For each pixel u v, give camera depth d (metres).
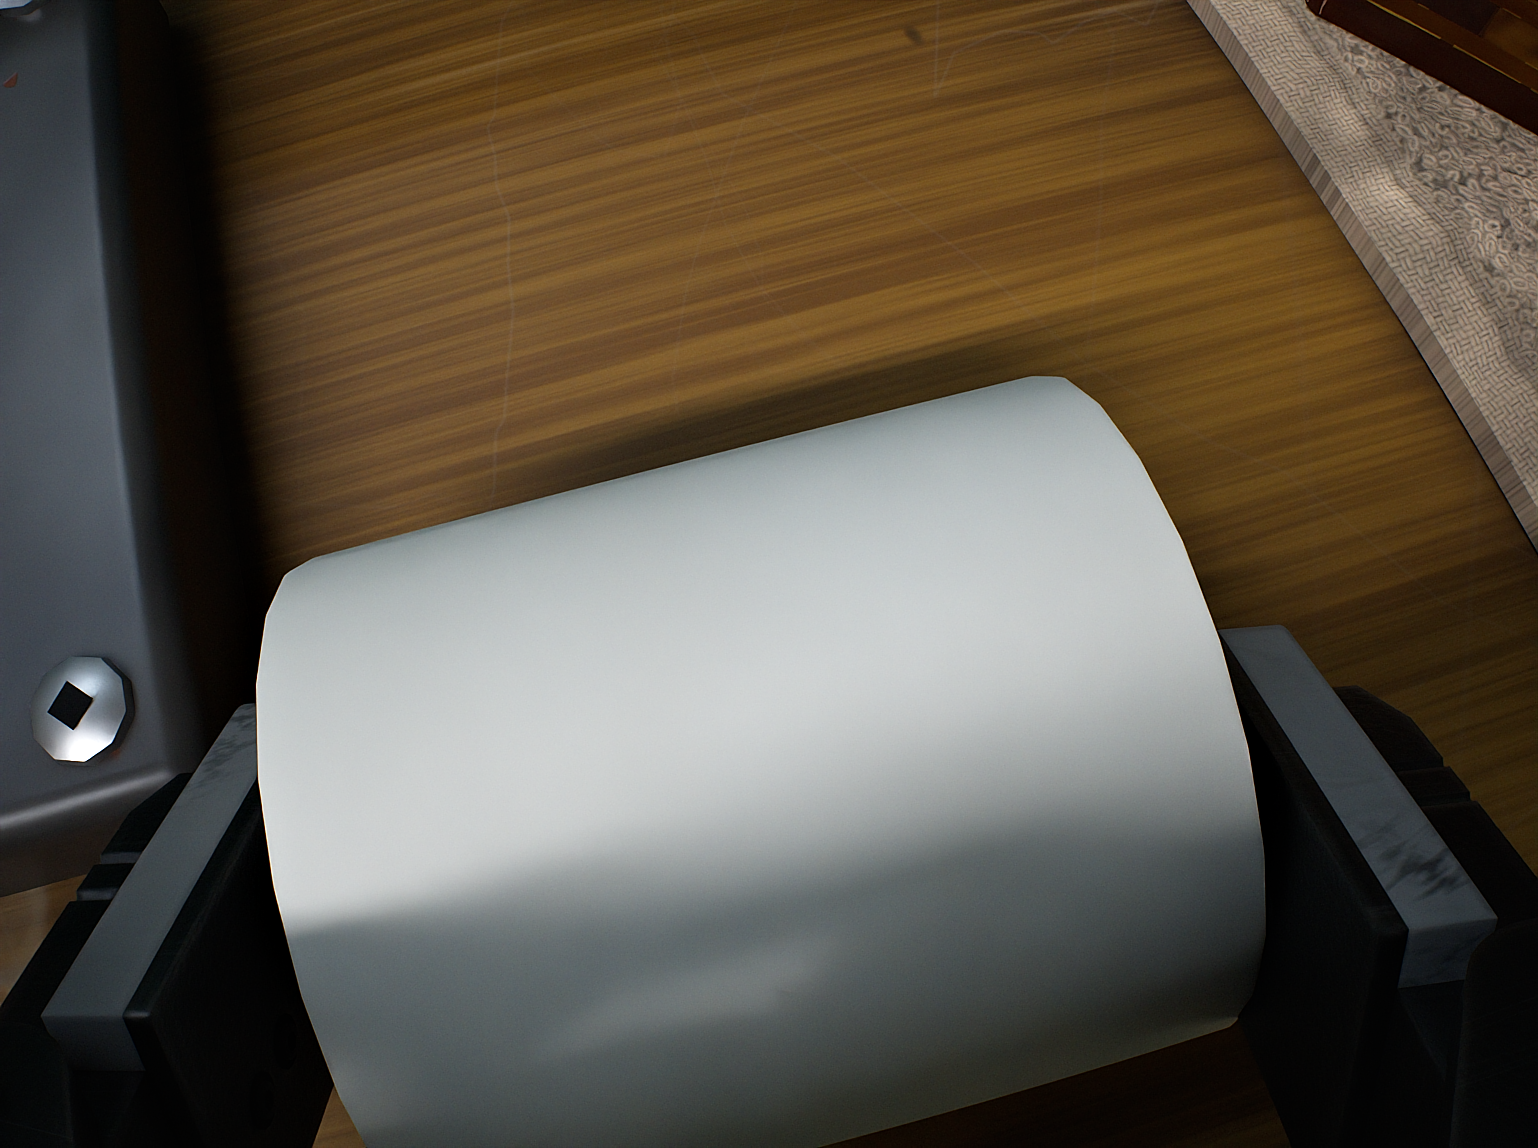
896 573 0.081
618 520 0.088
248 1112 0.076
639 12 0.155
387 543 0.094
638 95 0.151
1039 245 0.145
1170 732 0.078
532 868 0.076
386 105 0.152
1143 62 0.152
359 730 0.078
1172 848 0.078
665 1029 0.077
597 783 0.077
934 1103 0.088
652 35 0.154
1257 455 0.138
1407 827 0.072
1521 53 0.135
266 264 0.146
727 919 0.076
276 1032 0.082
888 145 0.149
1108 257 0.145
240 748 0.091
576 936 0.076
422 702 0.079
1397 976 0.066
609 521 0.088
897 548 0.082
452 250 0.146
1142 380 0.140
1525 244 0.140
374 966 0.075
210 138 0.152
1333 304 0.143
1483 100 0.144
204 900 0.075
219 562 0.127
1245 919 0.081
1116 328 0.142
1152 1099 0.121
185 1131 0.070
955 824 0.077
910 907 0.077
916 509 0.084
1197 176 0.147
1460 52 0.140
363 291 0.145
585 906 0.076
